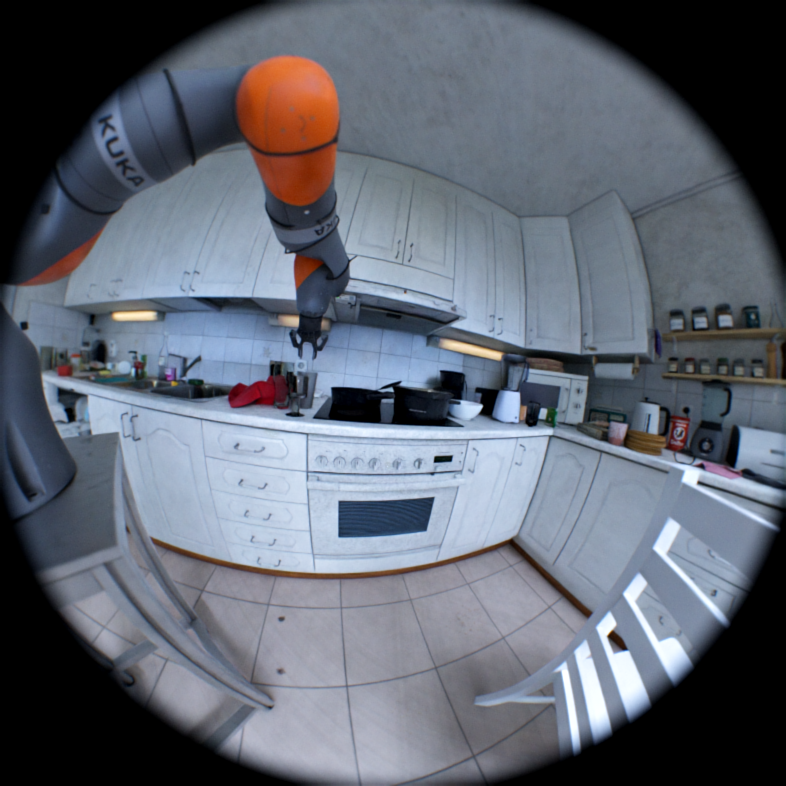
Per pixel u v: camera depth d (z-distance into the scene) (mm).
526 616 457
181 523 441
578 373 1140
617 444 516
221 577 483
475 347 1285
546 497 798
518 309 1063
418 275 883
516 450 796
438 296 918
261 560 542
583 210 706
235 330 957
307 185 169
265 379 1038
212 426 480
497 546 949
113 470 114
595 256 720
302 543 584
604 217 582
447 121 474
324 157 137
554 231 910
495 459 765
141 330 726
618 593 104
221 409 490
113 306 489
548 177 623
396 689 220
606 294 702
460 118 442
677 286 397
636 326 557
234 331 956
